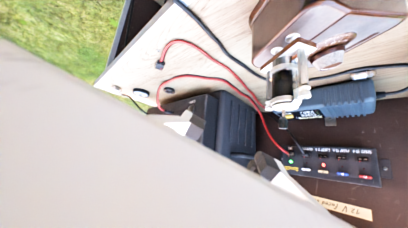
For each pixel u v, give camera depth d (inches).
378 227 12.91
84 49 61.06
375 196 13.42
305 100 13.65
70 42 59.55
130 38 22.56
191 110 16.25
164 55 11.30
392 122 13.80
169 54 11.46
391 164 13.25
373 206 13.36
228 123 15.97
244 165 17.41
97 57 67.25
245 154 15.03
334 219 1.99
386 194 13.04
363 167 13.27
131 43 11.34
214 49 10.38
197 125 3.29
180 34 9.40
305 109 13.71
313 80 12.32
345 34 5.67
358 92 11.27
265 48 6.33
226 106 16.04
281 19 5.52
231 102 16.78
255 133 20.40
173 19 8.38
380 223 12.89
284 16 5.38
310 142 17.65
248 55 10.59
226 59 11.29
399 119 13.56
